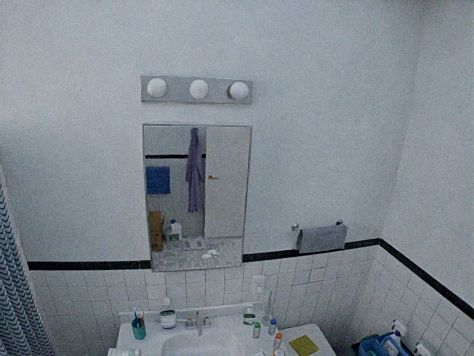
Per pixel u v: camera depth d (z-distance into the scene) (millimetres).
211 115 1142
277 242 1439
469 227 1033
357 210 1503
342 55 1183
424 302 1245
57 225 1133
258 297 1539
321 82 1204
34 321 1106
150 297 1367
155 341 1276
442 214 1178
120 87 1019
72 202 1118
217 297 1465
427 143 1266
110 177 1126
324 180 1380
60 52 917
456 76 1070
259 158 1257
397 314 1425
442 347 1107
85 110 1013
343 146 1341
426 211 1278
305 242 1362
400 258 1438
